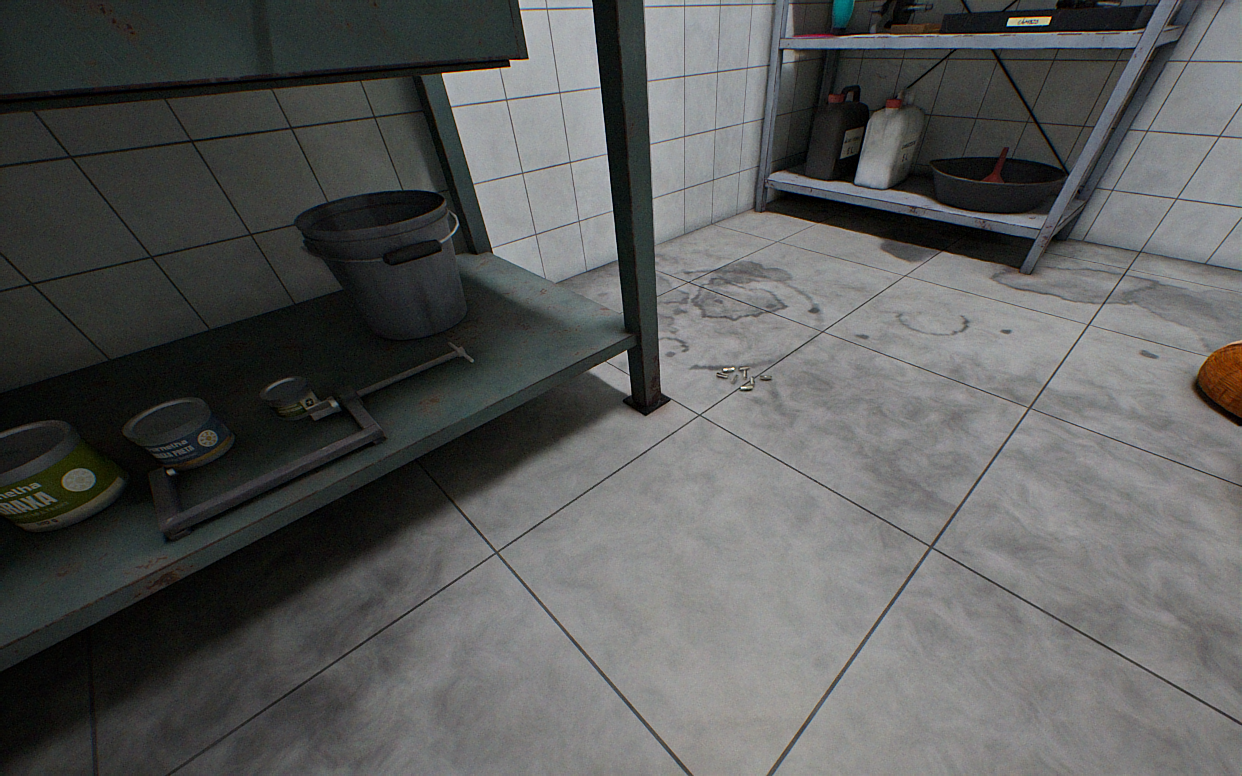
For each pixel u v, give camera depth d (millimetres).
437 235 740
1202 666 528
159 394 711
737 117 1566
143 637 598
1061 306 1169
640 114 591
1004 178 1506
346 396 648
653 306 782
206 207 808
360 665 562
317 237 674
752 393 942
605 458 816
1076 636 558
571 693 530
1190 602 585
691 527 698
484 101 1025
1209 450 780
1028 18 1100
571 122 1182
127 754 500
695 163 1535
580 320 842
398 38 399
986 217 1329
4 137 642
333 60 378
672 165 1473
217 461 592
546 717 512
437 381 711
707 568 645
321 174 893
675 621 589
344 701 532
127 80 314
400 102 924
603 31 535
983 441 815
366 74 416
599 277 1402
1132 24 1002
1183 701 503
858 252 1479
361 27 380
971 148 1563
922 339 1074
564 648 569
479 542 691
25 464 473
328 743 501
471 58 442
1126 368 962
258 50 348
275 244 896
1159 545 647
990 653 547
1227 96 1158
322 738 505
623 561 658
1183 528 667
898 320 1144
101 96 326
